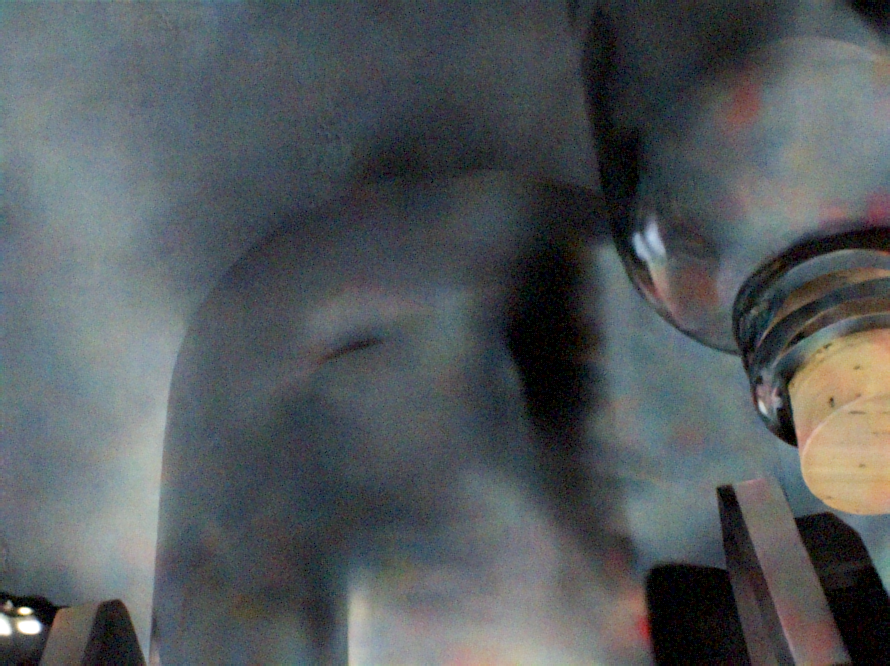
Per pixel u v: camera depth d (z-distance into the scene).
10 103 0.229
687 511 0.191
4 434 0.273
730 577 0.186
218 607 0.192
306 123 0.233
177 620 0.198
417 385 0.198
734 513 0.174
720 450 0.205
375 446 0.191
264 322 0.219
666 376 0.208
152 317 0.257
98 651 0.176
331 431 0.195
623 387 0.202
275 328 0.217
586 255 0.219
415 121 0.234
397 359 0.202
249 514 0.197
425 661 0.169
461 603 0.175
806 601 0.157
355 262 0.218
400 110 0.233
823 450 0.138
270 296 0.222
